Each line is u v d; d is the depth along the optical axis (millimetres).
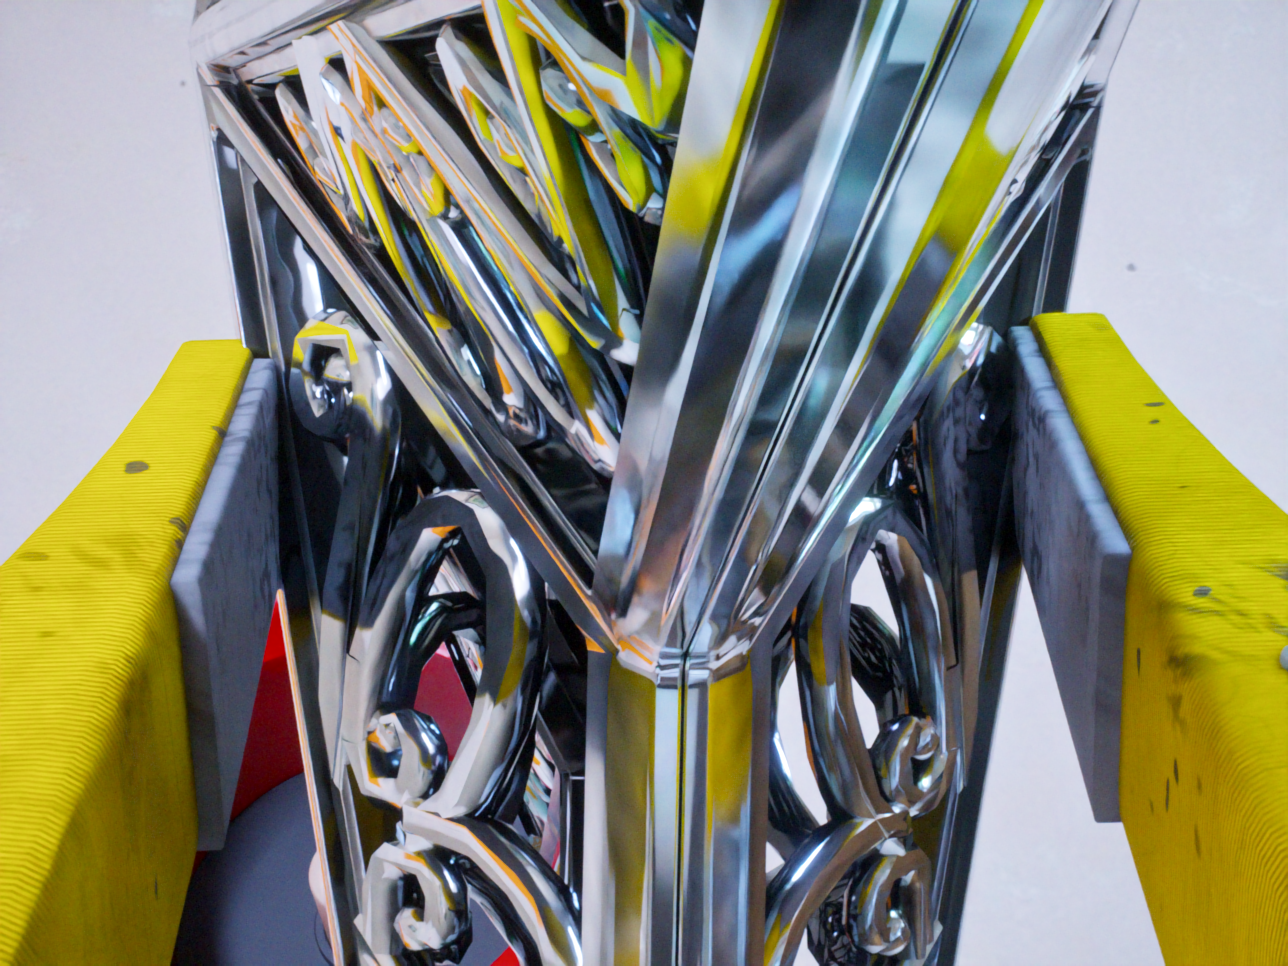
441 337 117
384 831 131
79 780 95
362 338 129
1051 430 125
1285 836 89
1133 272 637
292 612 134
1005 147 55
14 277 655
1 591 109
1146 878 109
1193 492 115
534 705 120
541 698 154
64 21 699
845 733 122
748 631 109
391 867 129
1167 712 104
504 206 88
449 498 123
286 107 124
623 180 71
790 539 91
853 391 71
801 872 120
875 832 125
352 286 128
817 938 141
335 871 132
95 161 673
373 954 130
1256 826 91
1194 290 633
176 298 649
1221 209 646
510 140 80
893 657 142
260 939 522
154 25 696
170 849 109
